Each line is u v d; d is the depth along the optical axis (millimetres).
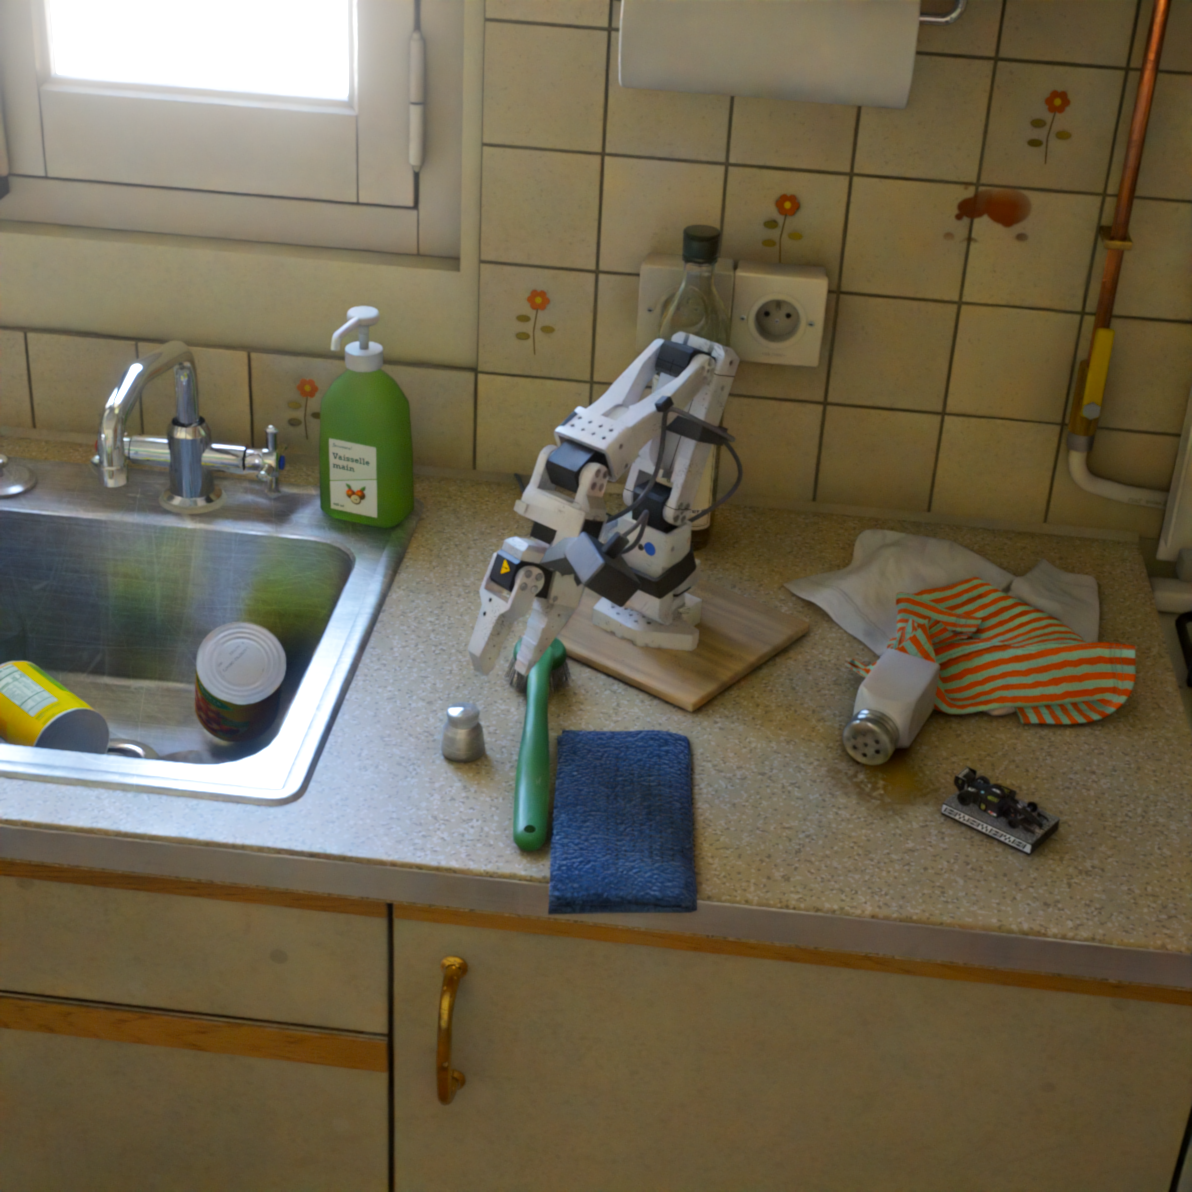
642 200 1742
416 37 1719
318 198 1814
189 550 1787
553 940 1427
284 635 1814
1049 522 1850
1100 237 1712
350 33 1742
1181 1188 1481
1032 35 1636
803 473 1853
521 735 1512
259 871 1385
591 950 1427
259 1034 1498
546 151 1730
